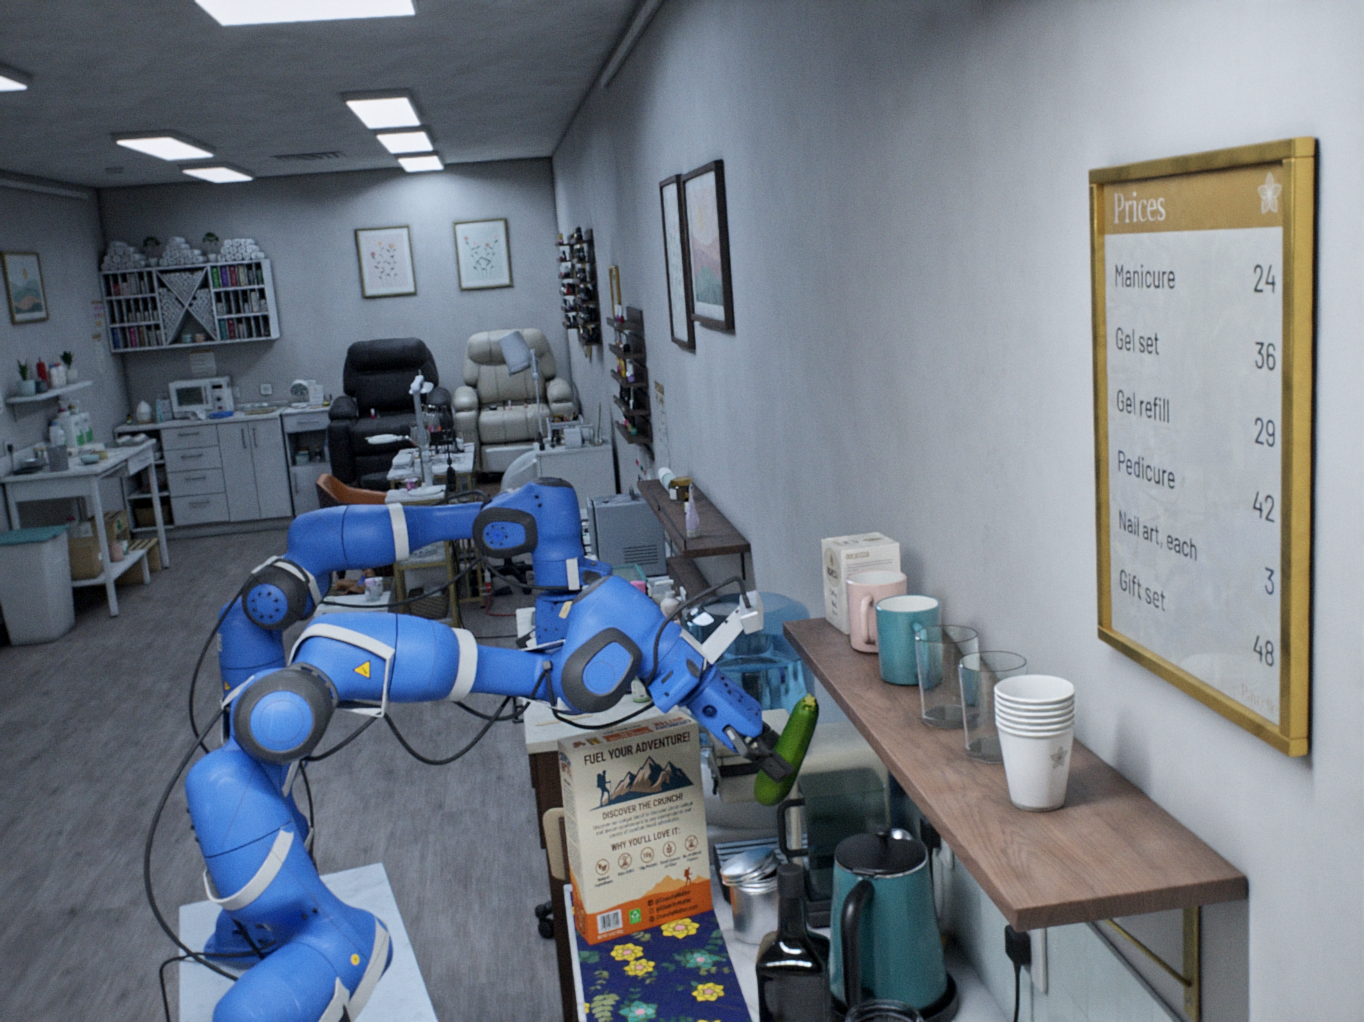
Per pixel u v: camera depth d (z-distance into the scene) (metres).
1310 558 0.988
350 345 10.340
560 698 1.768
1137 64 1.170
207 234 10.443
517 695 1.831
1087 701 1.414
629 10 4.586
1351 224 0.902
